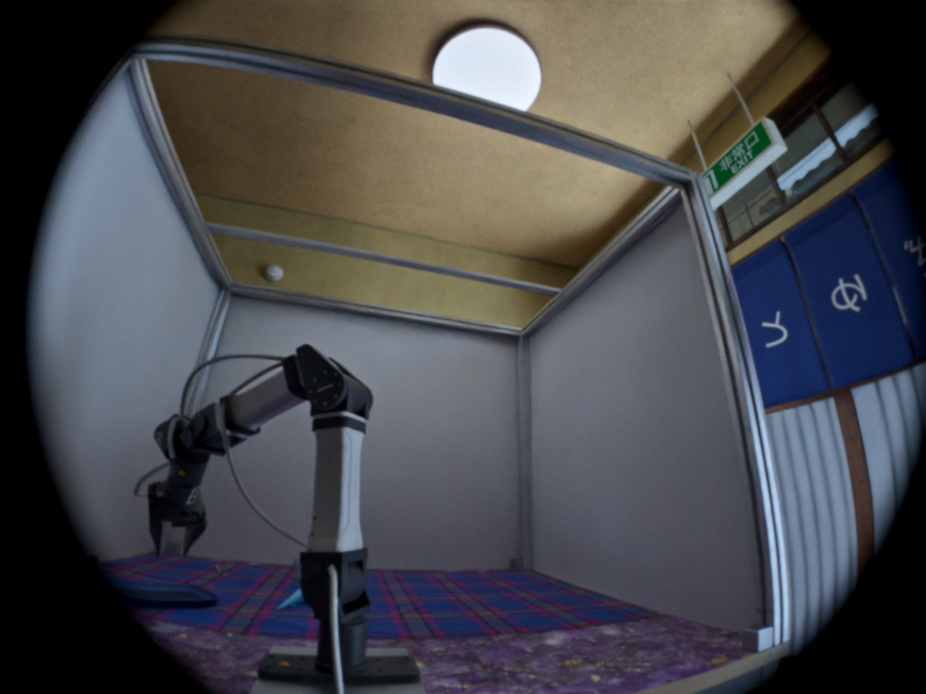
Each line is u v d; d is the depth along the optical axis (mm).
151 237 929
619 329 1168
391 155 1985
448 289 2507
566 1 1283
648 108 1672
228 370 1408
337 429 558
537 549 1427
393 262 1353
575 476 1270
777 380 1240
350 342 1593
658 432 947
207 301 1369
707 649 565
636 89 1591
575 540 1205
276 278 2168
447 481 1504
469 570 1386
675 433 893
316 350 604
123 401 899
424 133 1856
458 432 1589
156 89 1558
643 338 1057
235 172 2081
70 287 647
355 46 1457
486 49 1376
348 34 1410
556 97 1655
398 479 1453
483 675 506
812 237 1176
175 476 602
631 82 1563
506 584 1153
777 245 1292
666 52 1427
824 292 1121
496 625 744
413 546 1380
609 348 1202
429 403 1598
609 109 1694
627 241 1139
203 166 2029
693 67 1471
